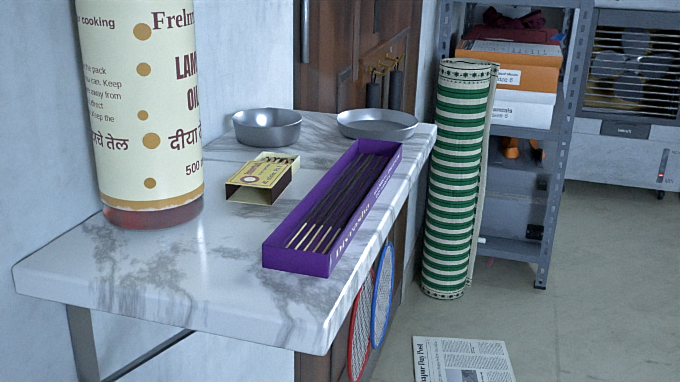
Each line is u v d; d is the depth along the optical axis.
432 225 1.993
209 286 0.362
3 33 0.353
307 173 0.534
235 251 0.402
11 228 0.377
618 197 2.929
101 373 0.486
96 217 0.444
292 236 0.422
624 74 2.847
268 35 0.714
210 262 0.388
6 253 0.376
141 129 0.392
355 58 1.010
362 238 0.424
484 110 1.854
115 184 0.408
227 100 0.635
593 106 3.241
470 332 1.905
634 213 2.763
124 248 0.402
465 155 1.873
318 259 0.370
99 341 0.478
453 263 2.010
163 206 0.415
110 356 0.495
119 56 0.374
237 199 0.477
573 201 2.871
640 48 2.641
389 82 1.295
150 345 0.551
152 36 0.374
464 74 1.782
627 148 2.797
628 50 2.795
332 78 0.980
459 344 1.840
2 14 0.350
